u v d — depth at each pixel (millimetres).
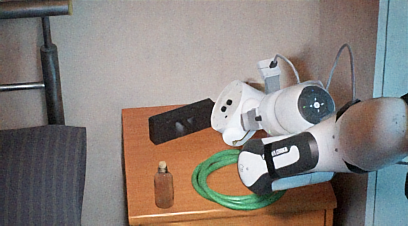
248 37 2546
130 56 2540
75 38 2502
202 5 2492
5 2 2319
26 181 2177
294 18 2533
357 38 2117
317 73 2615
